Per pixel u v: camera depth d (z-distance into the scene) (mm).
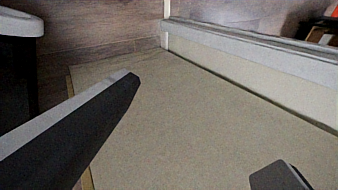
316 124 368
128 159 283
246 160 280
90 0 575
